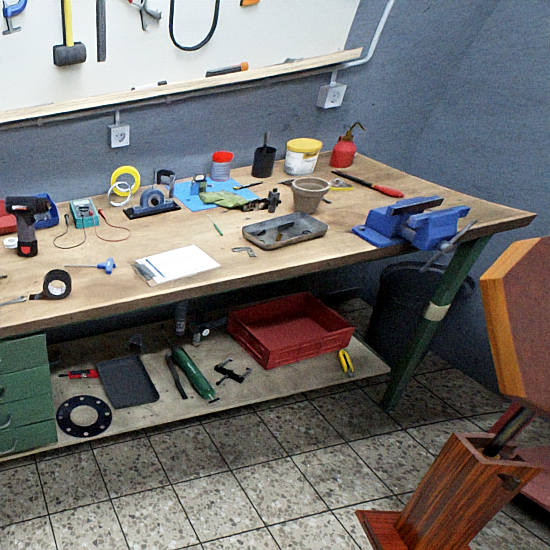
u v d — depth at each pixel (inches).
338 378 81.42
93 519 75.24
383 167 77.89
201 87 71.59
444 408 85.20
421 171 90.23
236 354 88.02
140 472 80.76
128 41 69.26
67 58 66.49
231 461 80.82
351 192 72.68
